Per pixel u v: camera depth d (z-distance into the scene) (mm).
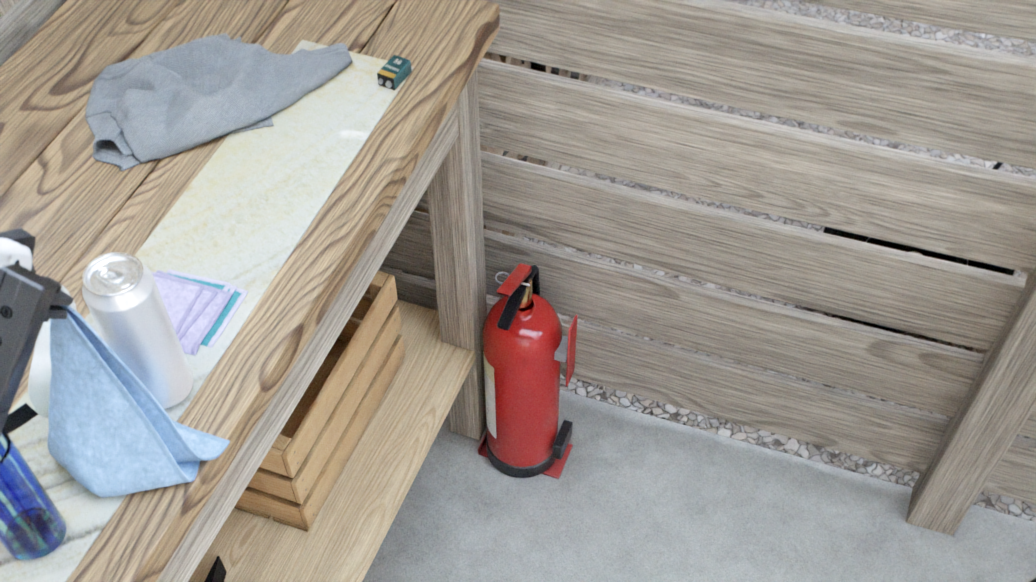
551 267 1935
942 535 2026
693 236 1764
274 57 1397
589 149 1703
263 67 1376
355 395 1734
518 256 1944
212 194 1265
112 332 989
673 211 1739
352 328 1890
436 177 1643
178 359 1053
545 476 2110
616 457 2134
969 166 1516
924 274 1665
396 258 2069
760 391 1994
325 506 1755
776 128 1568
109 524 1017
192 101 1298
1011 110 1421
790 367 1918
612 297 1939
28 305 701
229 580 1680
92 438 988
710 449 2142
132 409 977
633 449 2144
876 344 1807
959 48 1393
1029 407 1712
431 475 2113
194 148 1313
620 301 1939
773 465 2119
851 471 2110
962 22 1357
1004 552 2005
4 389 719
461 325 1895
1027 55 2815
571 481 2103
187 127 1293
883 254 1664
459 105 1522
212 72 1376
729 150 1614
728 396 2035
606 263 1897
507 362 1831
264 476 1623
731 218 1713
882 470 2111
